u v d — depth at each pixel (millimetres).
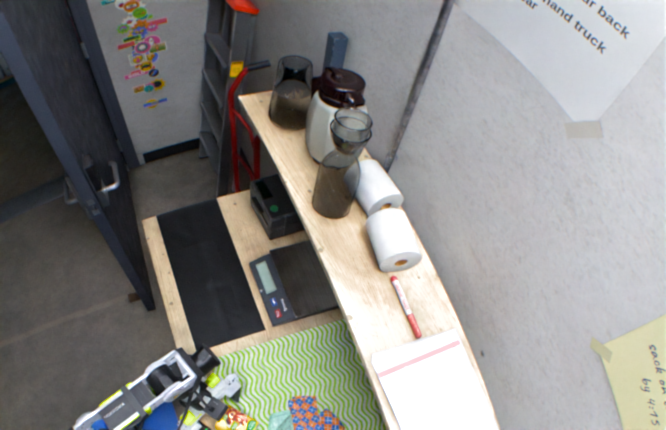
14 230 2367
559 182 437
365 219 847
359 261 828
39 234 2354
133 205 2354
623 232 358
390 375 776
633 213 326
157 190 2395
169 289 1309
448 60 508
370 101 831
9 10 487
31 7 631
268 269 1278
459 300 856
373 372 787
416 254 753
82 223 2360
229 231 1345
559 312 555
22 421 2145
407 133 763
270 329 1284
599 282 442
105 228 1424
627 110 244
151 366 892
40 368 2197
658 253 310
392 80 701
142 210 2368
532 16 277
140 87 1795
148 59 1614
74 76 1158
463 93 530
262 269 1283
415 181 829
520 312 660
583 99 303
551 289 556
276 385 1252
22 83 688
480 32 393
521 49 344
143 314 2245
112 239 1507
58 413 2152
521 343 687
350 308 809
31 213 2388
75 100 1134
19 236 2357
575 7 198
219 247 1333
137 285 1925
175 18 1389
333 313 1293
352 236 839
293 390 1249
